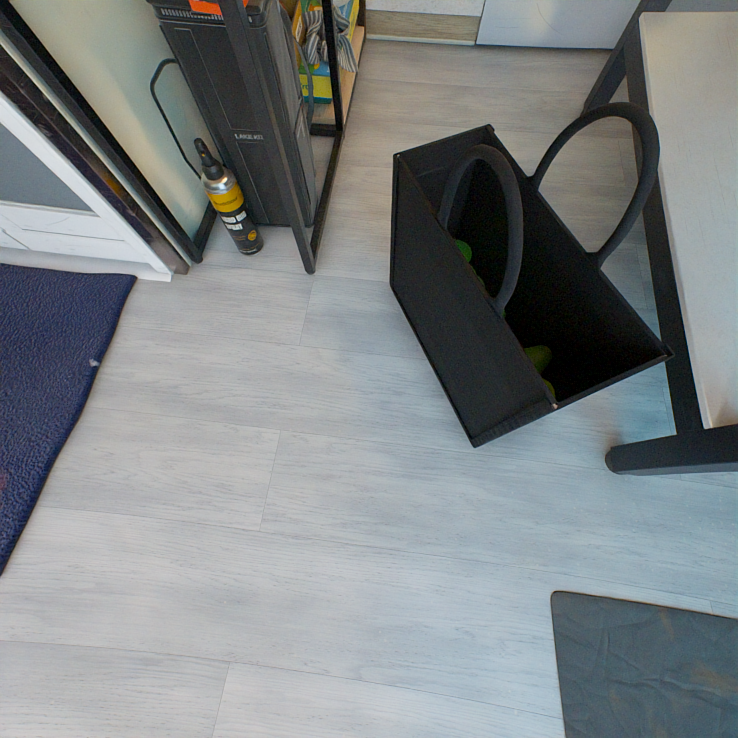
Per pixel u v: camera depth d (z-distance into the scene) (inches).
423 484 26.48
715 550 25.00
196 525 25.47
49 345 30.31
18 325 30.99
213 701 22.02
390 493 26.25
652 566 24.59
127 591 24.07
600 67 44.25
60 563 24.72
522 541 25.08
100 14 22.59
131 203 25.80
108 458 27.19
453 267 19.05
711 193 24.72
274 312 31.81
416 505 25.95
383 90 43.01
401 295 30.69
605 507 25.90
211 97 23.71
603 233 35.03
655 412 28.47
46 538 25.28
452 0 42.15
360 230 35.18
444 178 23.65
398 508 25.88
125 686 22.35
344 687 22.19
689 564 24.67
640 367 15.75
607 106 14.24
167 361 30.10
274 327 31.26
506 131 40.37
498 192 22.54
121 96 24.31
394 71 44.31
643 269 33.47
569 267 19.28
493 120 41.04
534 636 23.12
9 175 25.52
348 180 37.64
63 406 28.13
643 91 29.67
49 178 25.20
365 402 28.78
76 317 31.14
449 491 26.30
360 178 37.75
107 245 30.83
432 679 22.33
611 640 22.96
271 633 23.16
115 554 24.85
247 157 27.87
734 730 21.68
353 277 33.16
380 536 25.20
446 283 20.72
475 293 17.81
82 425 28.13
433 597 23.86
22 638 23.31
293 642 22.99
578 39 44.25
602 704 21.88
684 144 26.44
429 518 25.63
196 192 33.45
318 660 22.66
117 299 31.70
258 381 29.44
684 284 22.08
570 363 22.21
